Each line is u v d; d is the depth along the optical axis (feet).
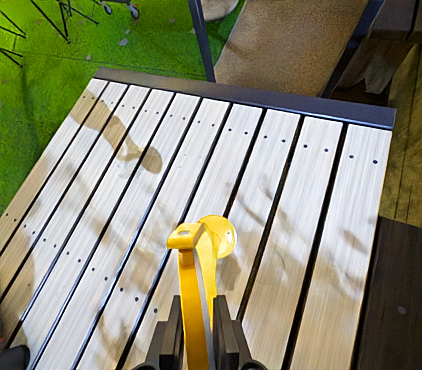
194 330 0.248
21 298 1.298
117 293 1.163
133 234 1.268
